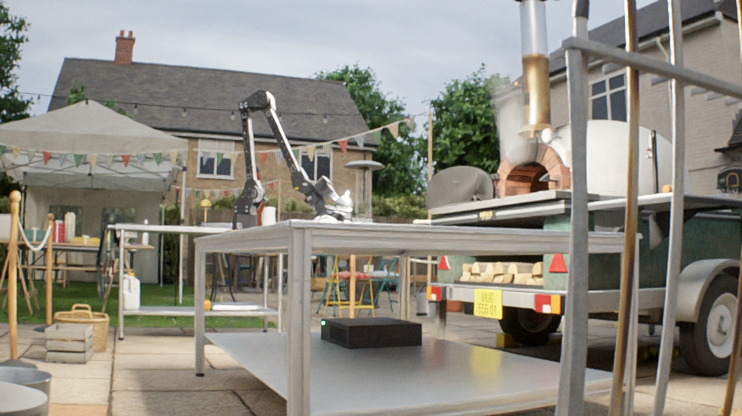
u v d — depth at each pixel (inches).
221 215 573.23
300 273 65.05
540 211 123.92
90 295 363.16
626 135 136.82
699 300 114.90
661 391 43.45
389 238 69.43
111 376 121.39
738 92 44.62
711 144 409.64
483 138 770.33
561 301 115.39
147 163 459.94
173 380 122.56
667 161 135.07
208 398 108.30
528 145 146.75
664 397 43.44
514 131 647.97
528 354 167.94
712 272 117.14
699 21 406.70
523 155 148.53
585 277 36.66
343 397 72.17
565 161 136.22
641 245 124.78
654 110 464.19
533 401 76.08
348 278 270.50
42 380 70.59
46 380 65.59
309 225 64.96
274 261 589.64
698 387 111.01
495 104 733.07
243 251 134.36
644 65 40.14
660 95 457.83
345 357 103.60
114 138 321.15
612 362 148.80
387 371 90.54
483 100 745.50
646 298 120.36
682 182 43.42
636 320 83.85
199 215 565.24
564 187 135.26
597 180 133.23
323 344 119.58
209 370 136.73
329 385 79.27
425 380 83.50
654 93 463.99
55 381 110.47
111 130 336.62
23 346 148.33
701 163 418.49
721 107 400.21
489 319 276.72
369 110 1054.40
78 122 339.78
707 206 108.83
